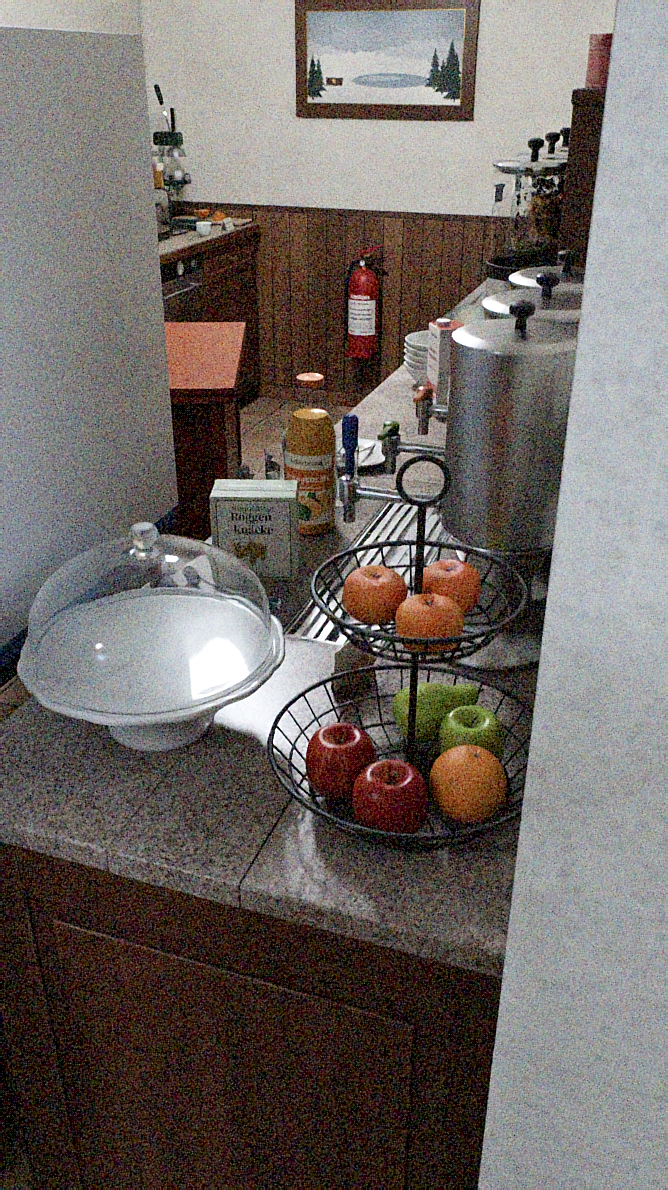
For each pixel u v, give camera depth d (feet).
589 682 1.564
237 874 3.092
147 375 5.377
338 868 3.117
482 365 3.600
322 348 16.882
